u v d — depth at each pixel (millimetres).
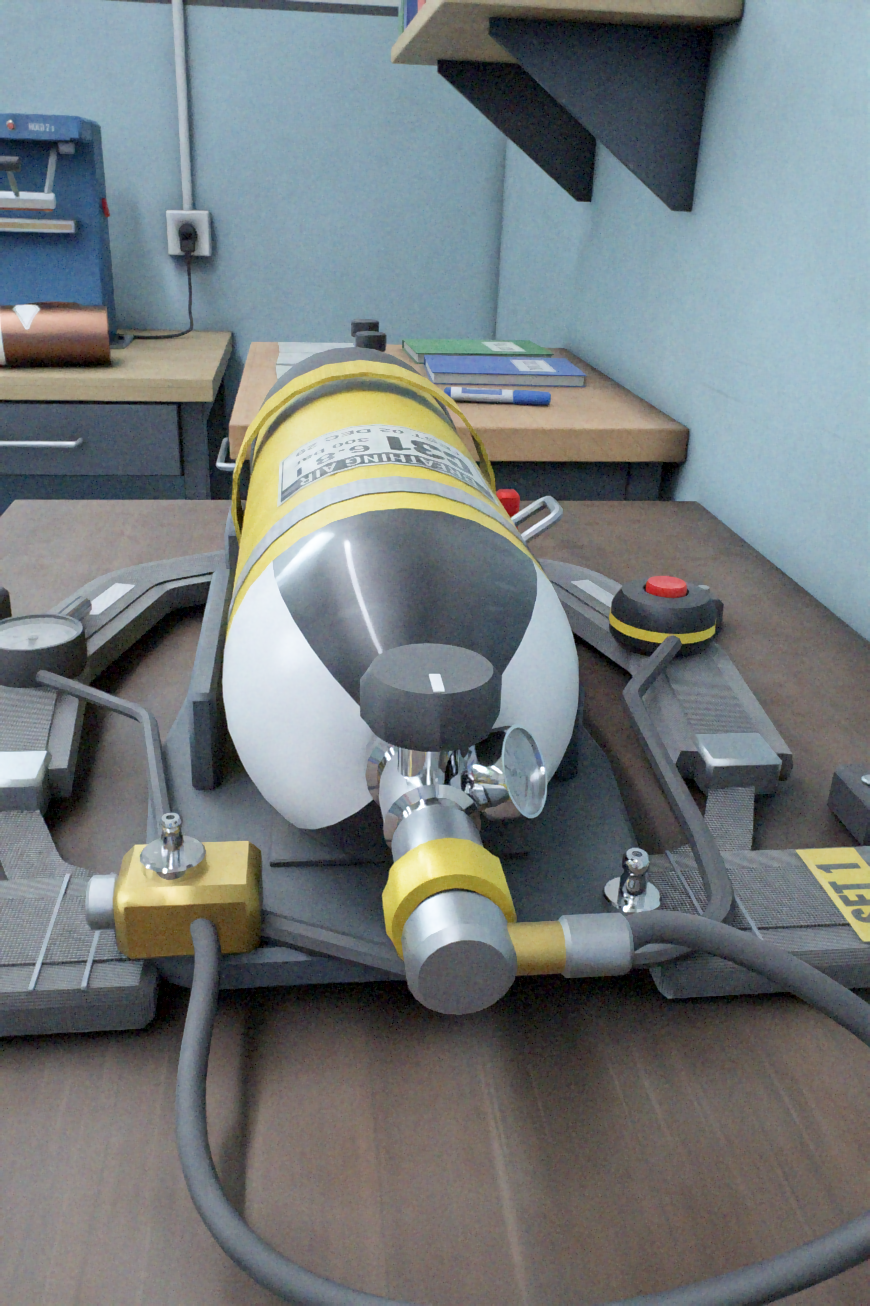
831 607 921
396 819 370
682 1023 457
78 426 1843
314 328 2419
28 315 1832
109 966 441
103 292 2081
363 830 433
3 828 547
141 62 2177
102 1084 415
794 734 704
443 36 1297
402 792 370
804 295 961
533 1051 439
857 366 872
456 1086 421
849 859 528
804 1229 368
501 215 2372
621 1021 457
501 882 325
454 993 306
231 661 449
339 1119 404
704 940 327
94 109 2199
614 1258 356
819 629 876
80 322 1849
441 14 1125
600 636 785
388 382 743
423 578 417
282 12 2171
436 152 2306
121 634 751
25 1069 421
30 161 1975
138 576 844
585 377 1551
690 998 471
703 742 621
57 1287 340
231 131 2245
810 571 958
